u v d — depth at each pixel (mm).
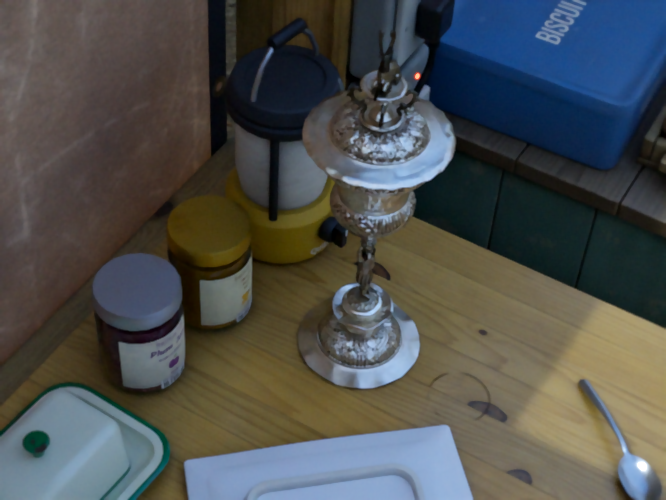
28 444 985
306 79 1132
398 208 1020
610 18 1379
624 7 1394
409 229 1271
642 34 1363
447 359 1162
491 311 1203
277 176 1148
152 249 1284
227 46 2902
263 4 1269
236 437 1093
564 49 1338
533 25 1364
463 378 1148
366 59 1203
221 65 1333
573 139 1332
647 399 1142
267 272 1223
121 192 1261
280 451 1072
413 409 1122
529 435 1109
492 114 1364
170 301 1053
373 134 967
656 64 1325
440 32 1190
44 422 1019
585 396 1141
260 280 1216
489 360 1163
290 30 1093
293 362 1151
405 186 955
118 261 1081
